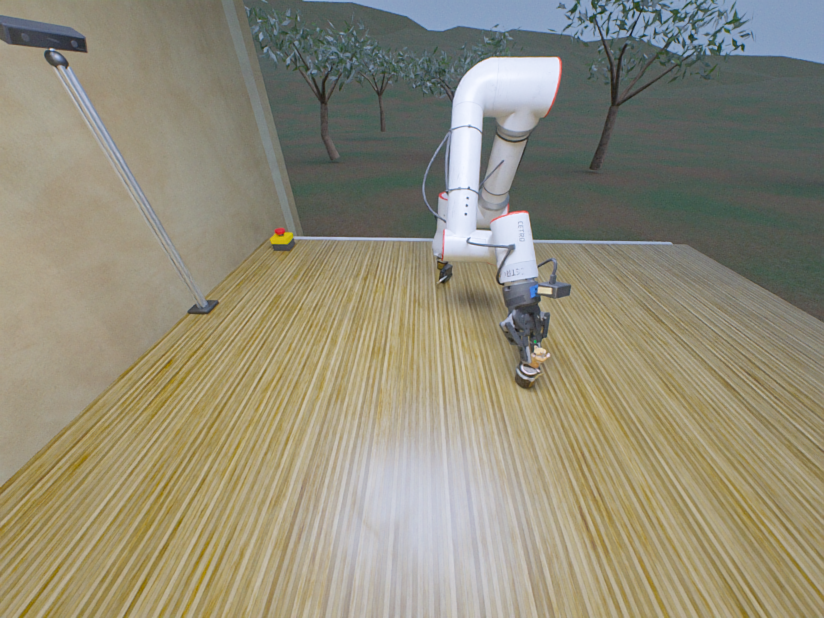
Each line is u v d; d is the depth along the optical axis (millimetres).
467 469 488
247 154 1804
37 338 785
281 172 2281
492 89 645
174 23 1248
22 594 364
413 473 482
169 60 1221
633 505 446
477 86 646
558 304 873
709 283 975
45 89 805
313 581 375
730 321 812
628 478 478
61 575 378
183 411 573
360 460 499
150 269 1127
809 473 486
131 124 1053
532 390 619
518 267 560
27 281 765
